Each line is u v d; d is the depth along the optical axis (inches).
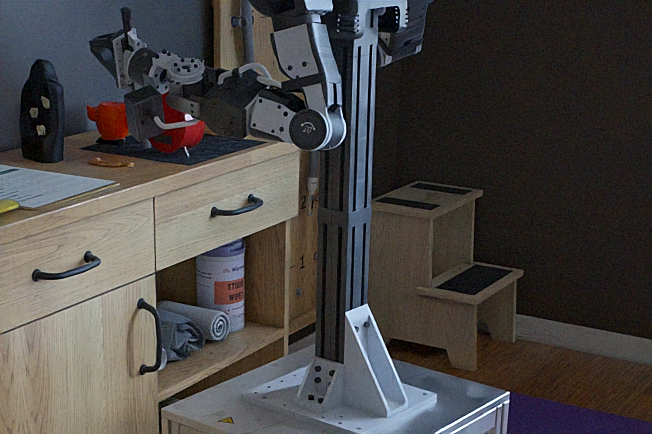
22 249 80.26
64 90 102.53
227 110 72.66
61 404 86.56
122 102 99.87
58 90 92.03
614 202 142.40
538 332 151.38
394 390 84.05
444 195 146.33
